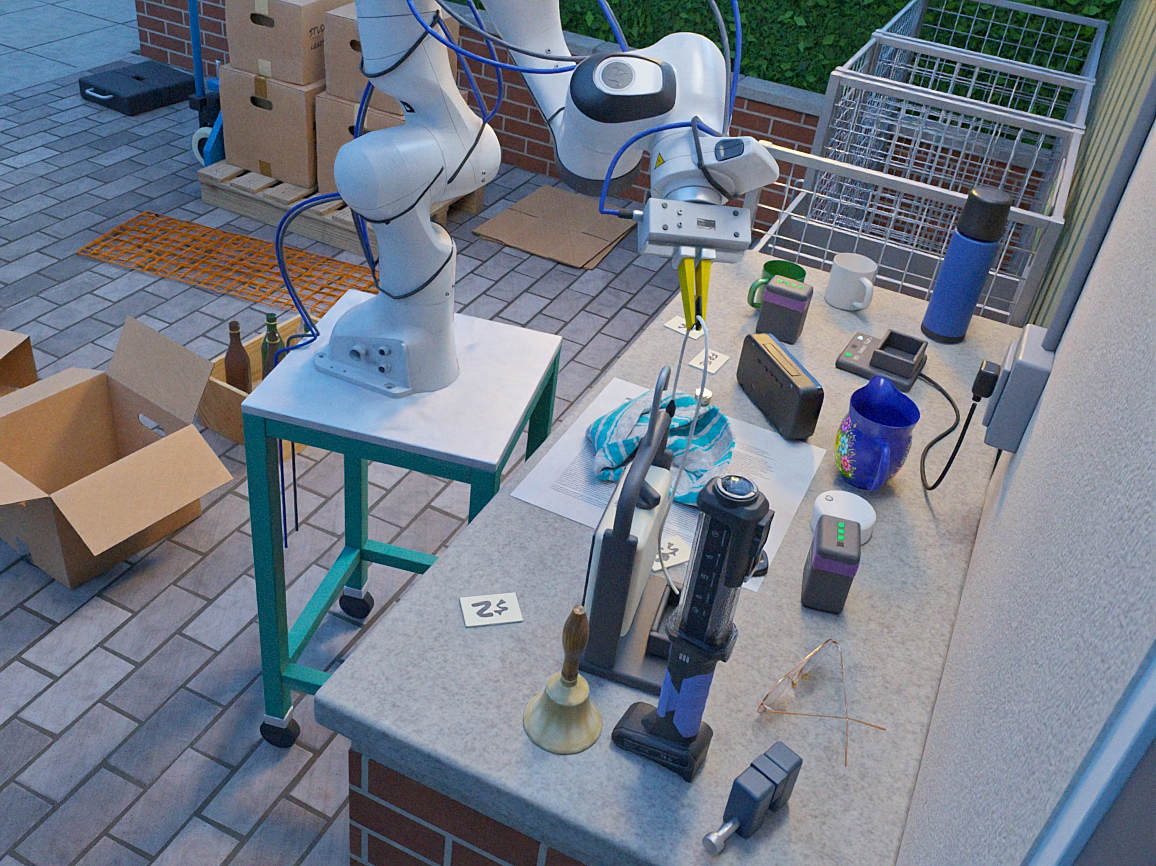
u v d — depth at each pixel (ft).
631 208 13.837
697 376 5.581
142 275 10.988
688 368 5.636
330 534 8.151
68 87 14.964
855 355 5.828
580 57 3.768
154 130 14.083
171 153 13.548
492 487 5.016
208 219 12.180
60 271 10.863
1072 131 7.597
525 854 3.655
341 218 11.716
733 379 5.597
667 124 3.604
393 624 3.918
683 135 3.632
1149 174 3.309
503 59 13.821
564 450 4.908
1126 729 1.449
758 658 3.990
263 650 6.047
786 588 4.322
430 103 4.721
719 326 6.049
